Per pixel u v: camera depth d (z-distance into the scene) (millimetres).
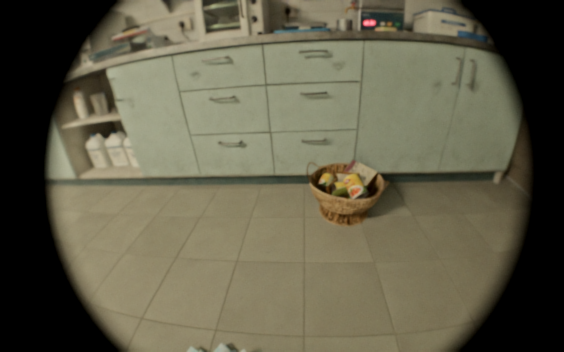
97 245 1016
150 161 1381
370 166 1307
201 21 1105
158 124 1249
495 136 1150
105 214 1260
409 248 933
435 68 1009
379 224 1086
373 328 650
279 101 1149
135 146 1331
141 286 815
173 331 660
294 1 1384
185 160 1362
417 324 641
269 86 1114
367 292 767
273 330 668
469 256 854
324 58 1032
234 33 1133
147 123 1249
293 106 1158
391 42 972
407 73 1035
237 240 1041
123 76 1112
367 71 1048
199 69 1086
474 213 1094
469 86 1032
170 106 1192
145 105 1194
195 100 1169
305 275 853
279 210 1232
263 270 883
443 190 1313
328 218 1127
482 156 1221
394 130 1187
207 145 1301
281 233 1069
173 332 657
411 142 1214
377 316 684
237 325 685
